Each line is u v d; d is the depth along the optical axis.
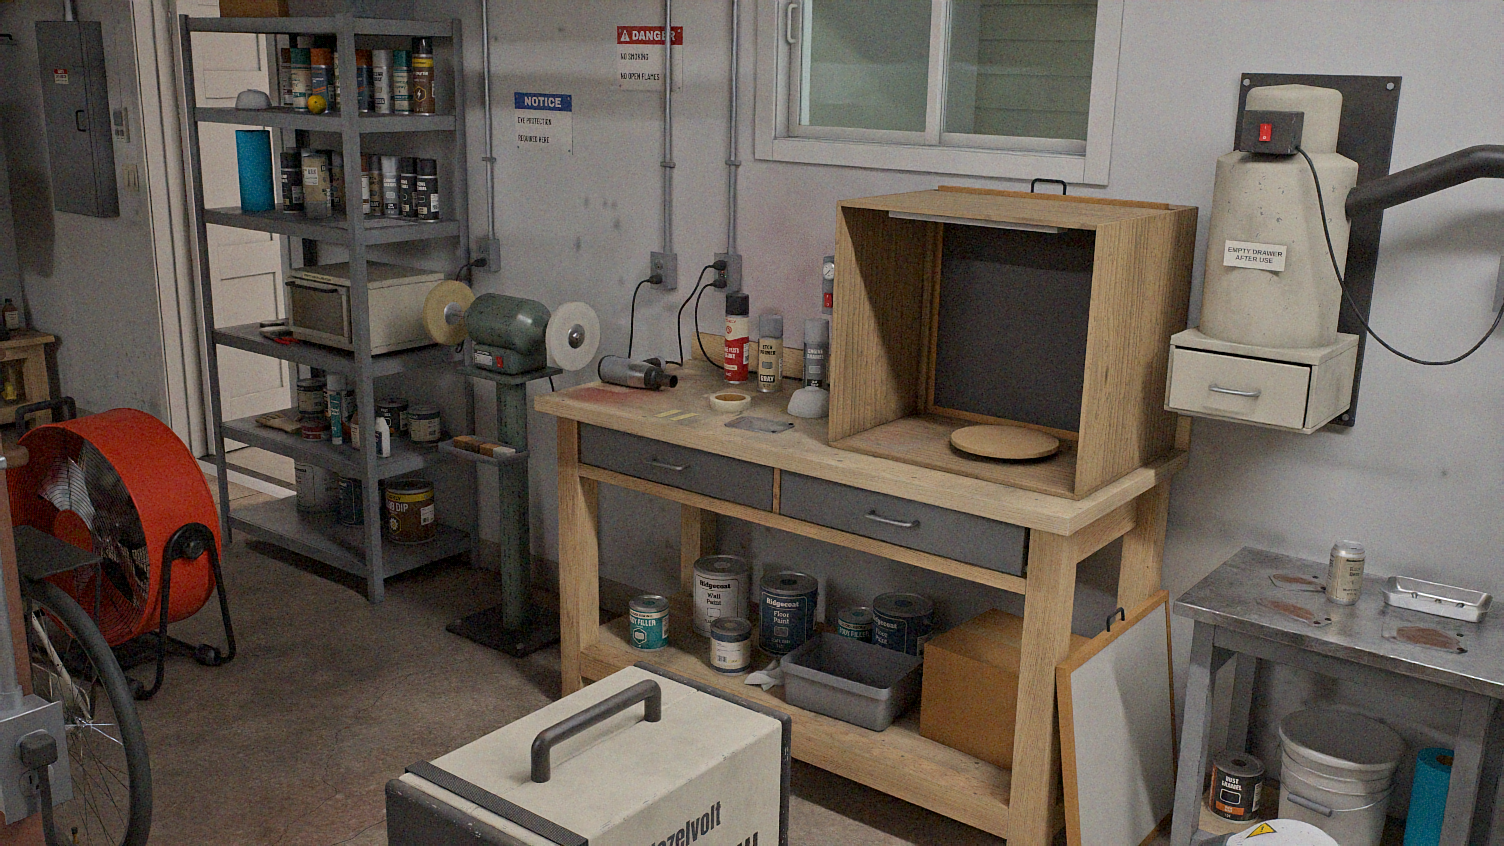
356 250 4.221
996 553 2.871
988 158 3.354
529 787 1.538
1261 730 3.227
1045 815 2.952
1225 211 2.770
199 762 3.494
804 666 3.513
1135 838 3.157
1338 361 2.801
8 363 6.493
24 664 1.432
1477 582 2.876
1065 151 3.326
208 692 3.874
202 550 3.771
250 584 4.662
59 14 5.878
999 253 3.232
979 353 3.317
